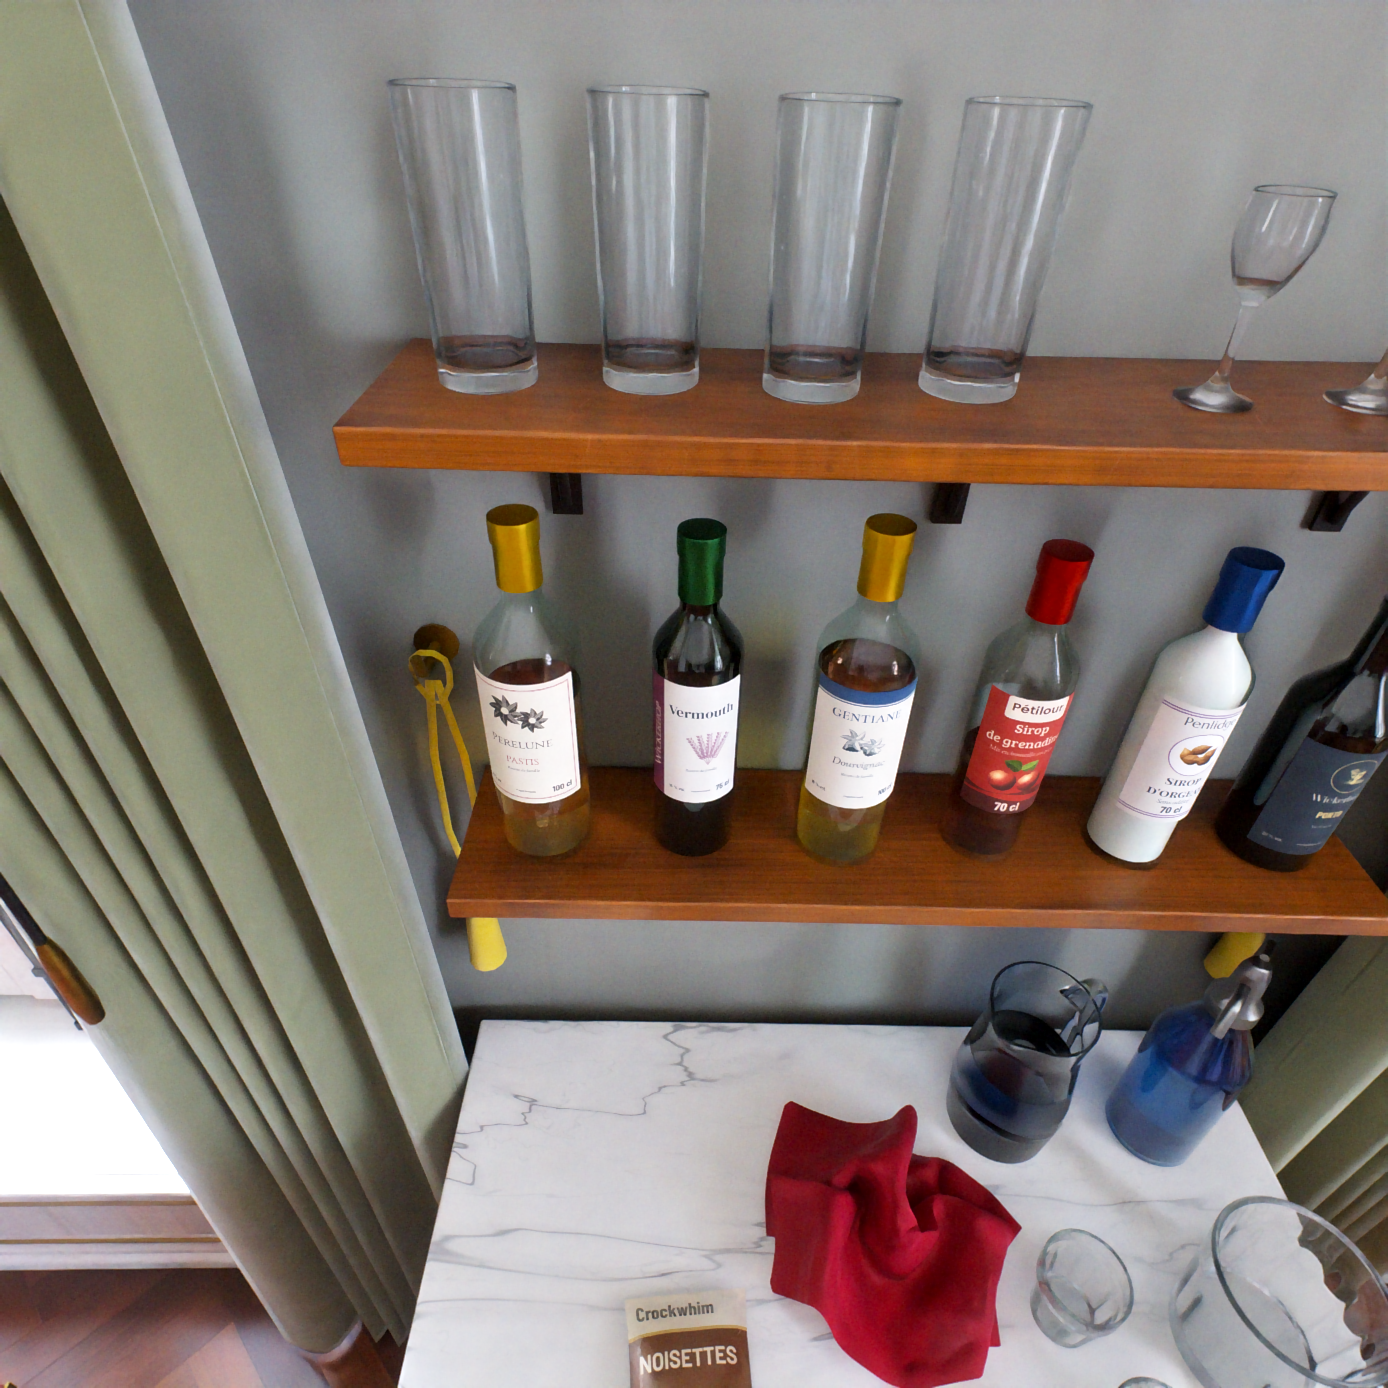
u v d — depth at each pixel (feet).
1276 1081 3.215
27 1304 4.962
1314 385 1.873
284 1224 3.928
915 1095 3.317
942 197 1.822
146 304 1.498
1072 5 1.635
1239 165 1.792
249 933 2.473
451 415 1.606
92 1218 4.854
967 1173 3.100
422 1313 2.727
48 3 1.274
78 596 1.771
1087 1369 2.668
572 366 1.851
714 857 2.500
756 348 2.006
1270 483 1.617
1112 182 1.808
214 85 1.708
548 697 2.106
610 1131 3.177
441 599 2.421
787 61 1.682
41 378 1.615
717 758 2.274
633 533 2.296
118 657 1.883
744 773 2.784
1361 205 1.838
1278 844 2.458
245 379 1.708
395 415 1.596
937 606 2.437
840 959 3.451
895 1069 3.396
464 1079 3.350
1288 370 1.953
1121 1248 2.930
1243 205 1.836
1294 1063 3.129
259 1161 3.643
